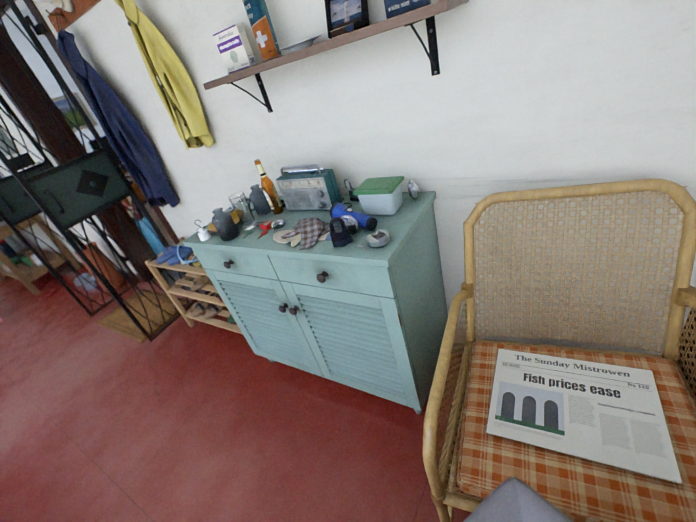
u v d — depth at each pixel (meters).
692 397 0.863
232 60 1.202
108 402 2.055
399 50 0.993
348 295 1.137
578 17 0.770
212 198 1.918
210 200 1.939
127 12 1.306
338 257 1.025
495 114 0.967
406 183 1.241
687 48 0.716
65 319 3.124
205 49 1.337
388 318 1.102
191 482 1.488
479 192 1.124
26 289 4.066
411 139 1.134
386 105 1.108
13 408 2.271
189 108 1.479
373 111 1.142
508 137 0.985
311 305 1.286
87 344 2.662
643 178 0.883
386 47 1.006
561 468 0.773
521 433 0.844
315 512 1.255
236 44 1.154
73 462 1.761
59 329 2.998
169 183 2.022
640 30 0.734
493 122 0.981
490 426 0.878
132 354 2.384
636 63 0.767
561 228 0.965
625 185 0.840
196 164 1.806
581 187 0.883
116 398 2.063
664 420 0.784
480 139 1.026
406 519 1.158
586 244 1.052
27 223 3.730
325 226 1.189
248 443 1.563
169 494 1.472
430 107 1.044
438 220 1.265
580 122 0.880
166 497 1.465
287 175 1.350
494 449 0.845
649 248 0.972
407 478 1.259
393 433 1.410
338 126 1.243
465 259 1.084
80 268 4.124
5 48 2.328
